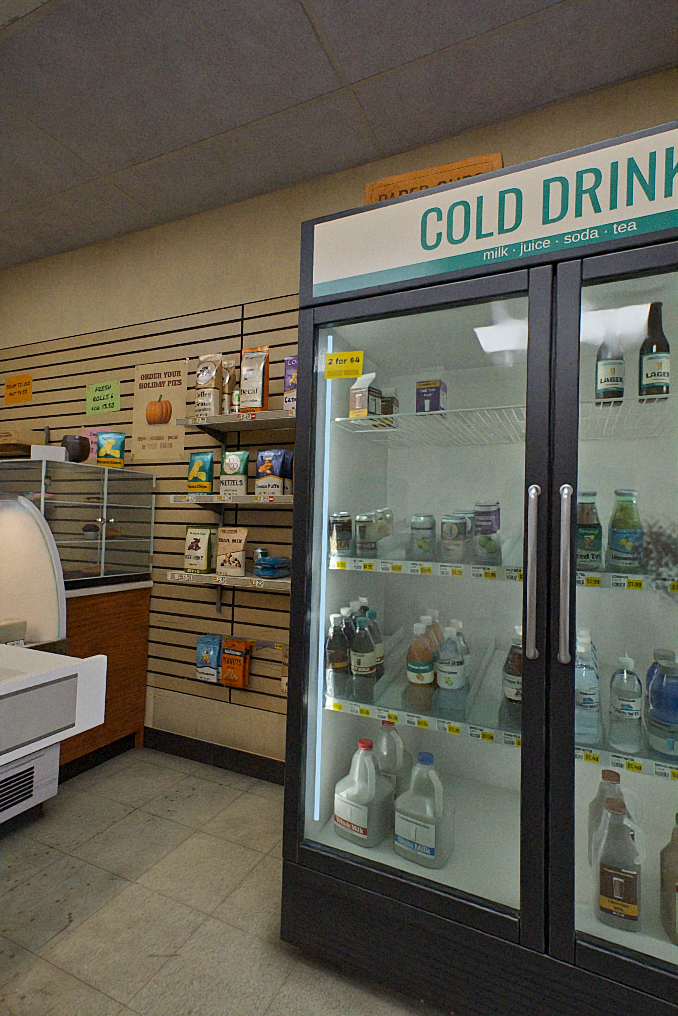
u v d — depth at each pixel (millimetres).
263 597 2330
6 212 2630
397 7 1547
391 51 1685
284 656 2223
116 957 1360
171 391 2611
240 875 1673
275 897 1581
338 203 2240
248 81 1812
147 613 2592
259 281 2404
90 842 1827
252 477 2383
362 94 1851
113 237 2818
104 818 1972
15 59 1766
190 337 2573
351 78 1787
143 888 1608
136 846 1809
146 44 1690
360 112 1926
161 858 1748
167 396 2622
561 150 1860
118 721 2440
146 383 2687
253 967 1337
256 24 1611
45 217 2664
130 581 2547
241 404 2140
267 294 2382
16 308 3169
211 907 1535
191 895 1582
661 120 1732
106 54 1732
